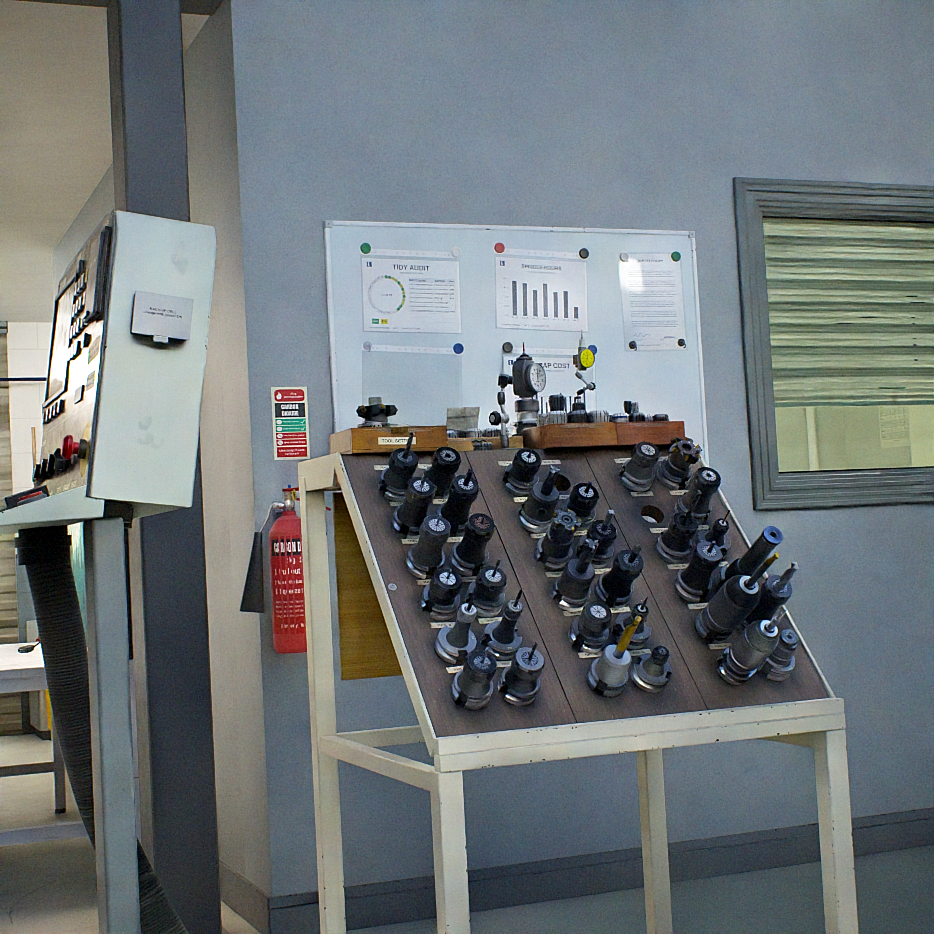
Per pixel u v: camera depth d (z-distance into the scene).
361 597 3.004
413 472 2.717
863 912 4.247
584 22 4.835
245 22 4.434
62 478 2.781
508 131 4.714
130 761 2.531
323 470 2.869
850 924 2.609
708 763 4.819
